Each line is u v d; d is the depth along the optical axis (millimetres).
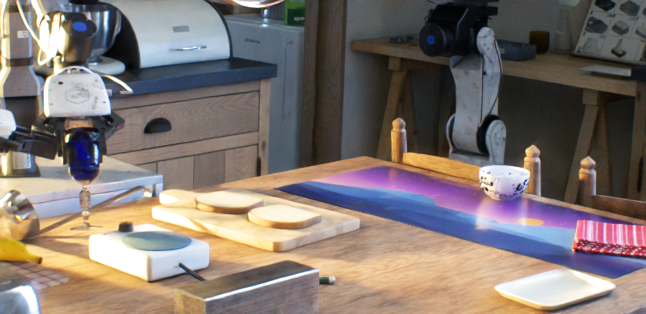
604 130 4736
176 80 3939
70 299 1919
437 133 5895
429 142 5864
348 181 2690
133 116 3878
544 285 2054
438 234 2339
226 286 1690
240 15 6001
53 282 1984
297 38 5573
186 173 4062
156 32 4100
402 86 5329
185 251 2044
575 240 2268
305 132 5544
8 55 2501
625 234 2330
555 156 5506
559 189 5510
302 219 2286
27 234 2174
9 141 1961
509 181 2553
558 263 2186
